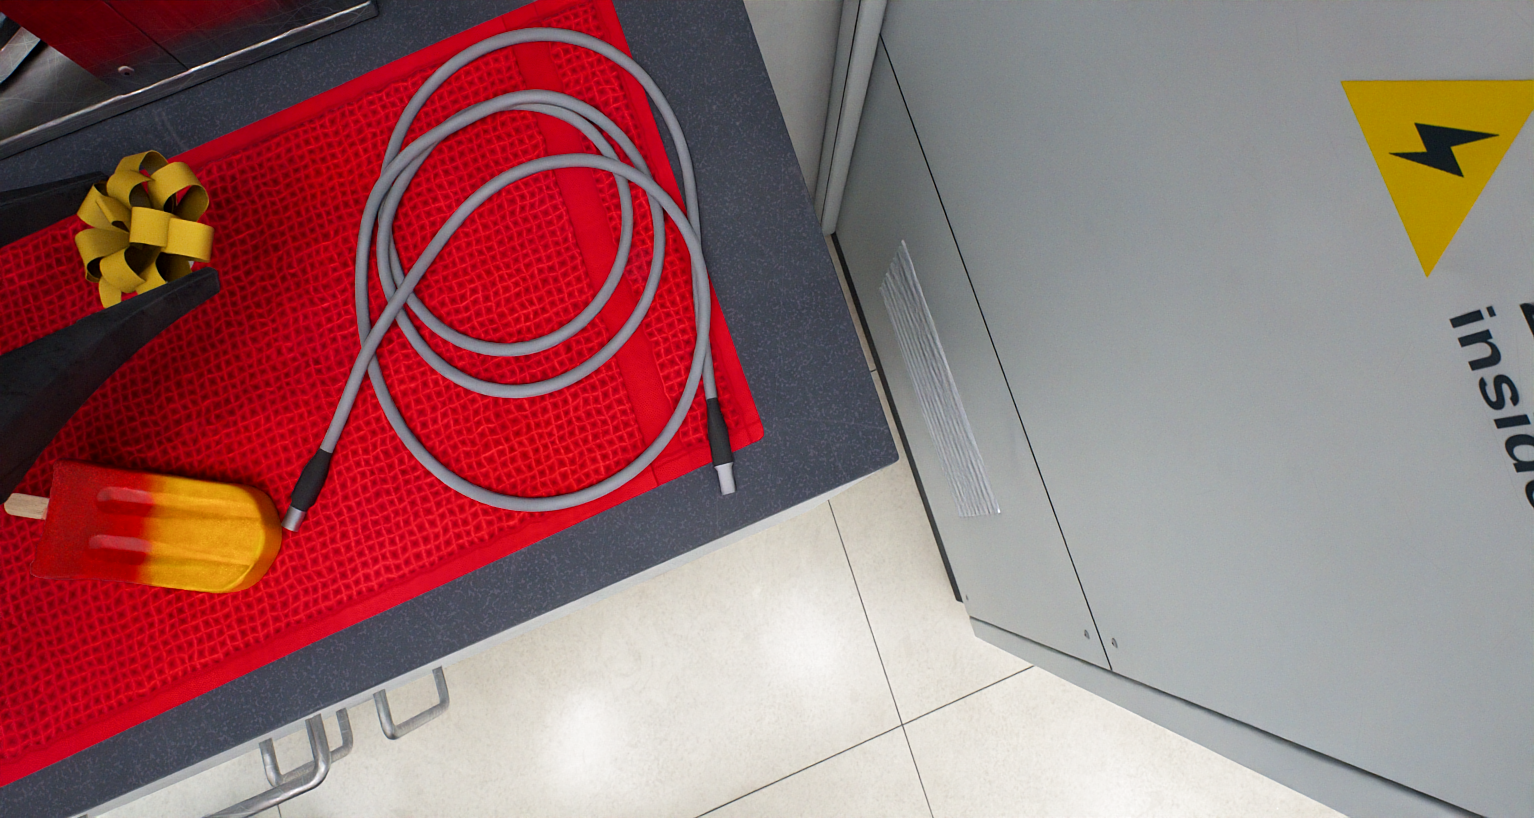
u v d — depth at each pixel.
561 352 0.443
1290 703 0.461
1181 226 0.423
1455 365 0.292
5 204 0.330
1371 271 0.315
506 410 0.439
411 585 0.426
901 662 1.317
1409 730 0.373
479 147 0.458
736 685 1.311
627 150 0.452
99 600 0.424
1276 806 1.290
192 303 0.343
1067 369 0.613
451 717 1.303
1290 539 0.415
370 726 1.301
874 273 1.132
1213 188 0.389
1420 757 0.372
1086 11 0.446
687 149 0.456
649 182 0.442
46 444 0.294
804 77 0.901
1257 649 0.477
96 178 0.355
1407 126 0.281
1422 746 0.368
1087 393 0.592
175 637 0.422
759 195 0.458
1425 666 0.351
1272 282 0.370
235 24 0.435
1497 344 0.274
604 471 0.434
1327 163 0.320
